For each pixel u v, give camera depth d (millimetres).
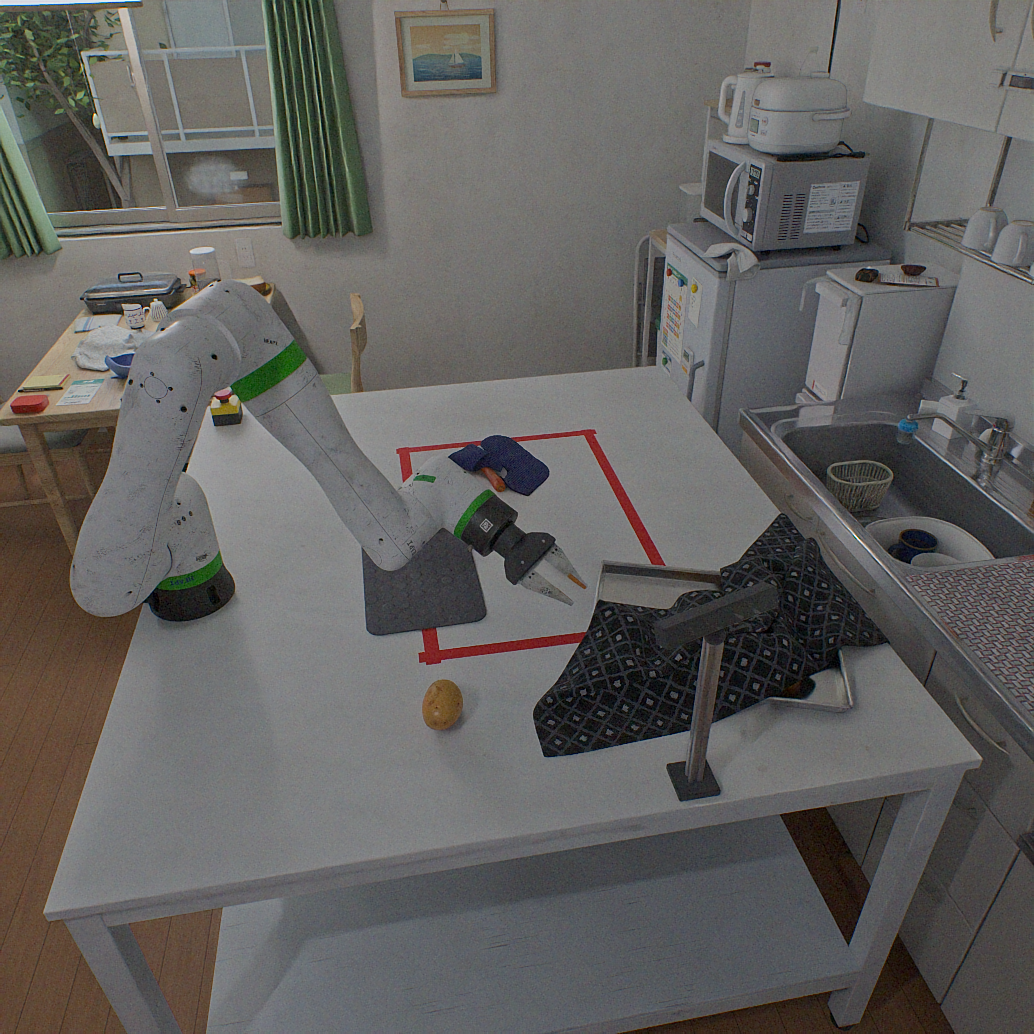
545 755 1220
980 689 1365
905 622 1582
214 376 1095
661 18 3280
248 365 1190
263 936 1598
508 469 1931
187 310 1117
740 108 2534
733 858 1716
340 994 1503
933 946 1605
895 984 1723
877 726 1257
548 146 3470
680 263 2736
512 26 3211
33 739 2338
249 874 1071
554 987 1505
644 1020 1481
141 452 1109
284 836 1118
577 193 3594
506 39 3232
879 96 1753
